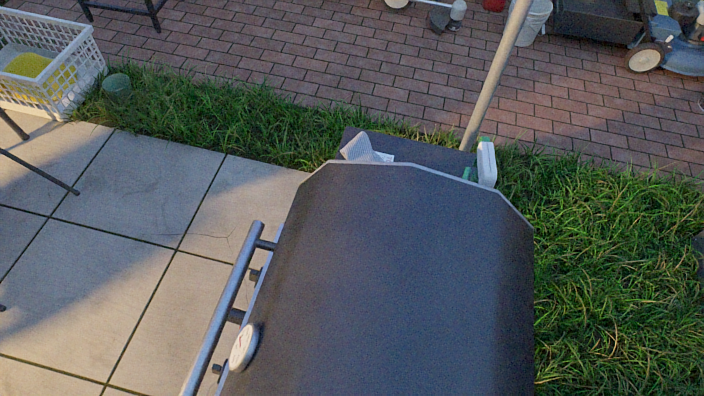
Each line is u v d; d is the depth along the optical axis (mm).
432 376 528
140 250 1776
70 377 1493
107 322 1604
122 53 2457
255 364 560
